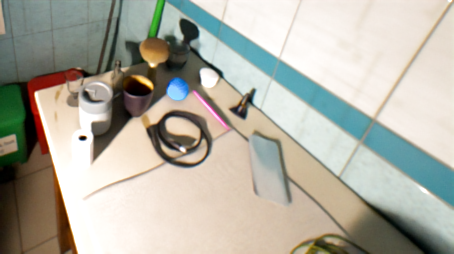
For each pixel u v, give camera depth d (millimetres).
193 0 1015
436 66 485
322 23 628
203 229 542
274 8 728
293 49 698
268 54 764
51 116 765
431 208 525
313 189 620
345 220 573
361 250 533
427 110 504
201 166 652
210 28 956
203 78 889
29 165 1466
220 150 690
